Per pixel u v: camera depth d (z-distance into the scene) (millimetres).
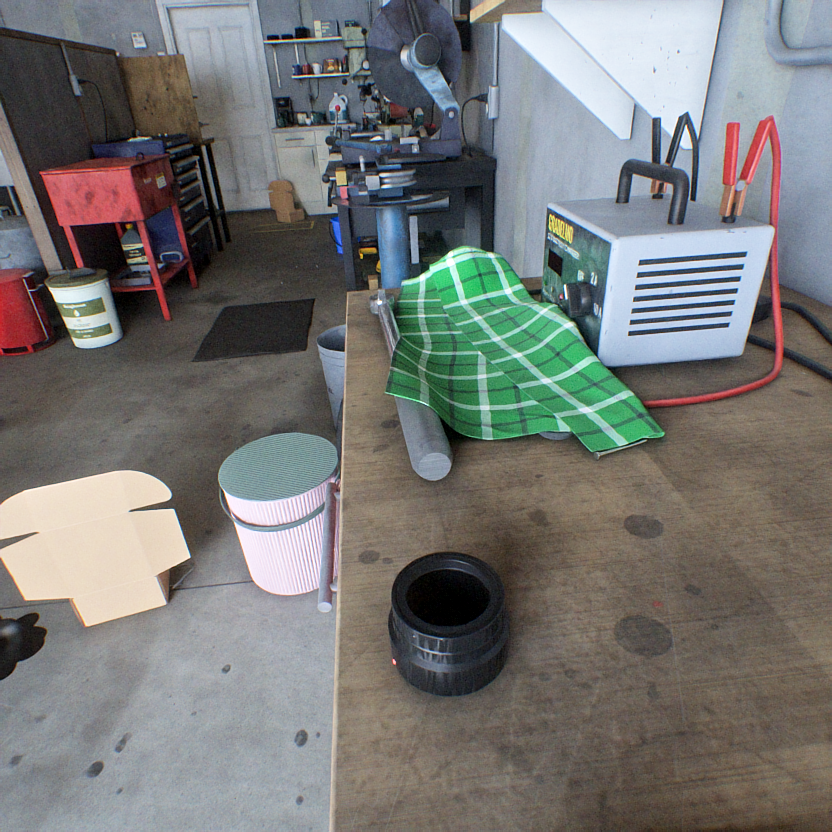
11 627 1477
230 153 6633
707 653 280
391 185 1511
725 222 512
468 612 302
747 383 522
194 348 3112
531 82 1761
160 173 3539
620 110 1120
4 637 1449
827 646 280
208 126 6477
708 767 234
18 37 3048
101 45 5945
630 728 250
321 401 2489
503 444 454
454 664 254
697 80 875
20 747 1195
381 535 368
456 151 2326
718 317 530
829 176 674
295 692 1273
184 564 1621
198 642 1405
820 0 663
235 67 6215
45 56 3306
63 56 3514
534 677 274
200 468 2079
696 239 490
